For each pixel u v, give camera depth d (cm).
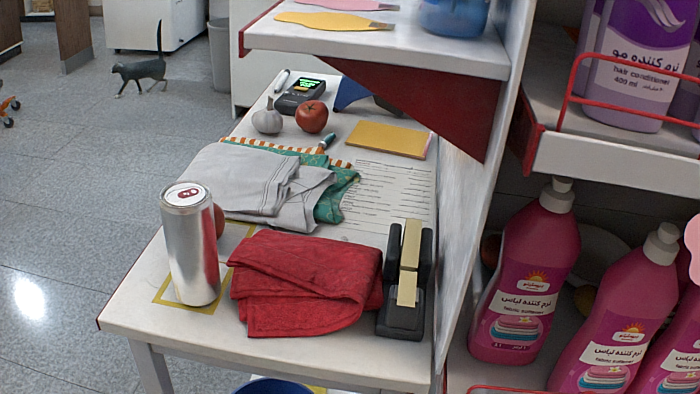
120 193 232.1
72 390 141.4
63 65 351.4
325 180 80.6
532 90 42.7
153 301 59.0
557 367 57.5
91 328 163.5
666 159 34.9
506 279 56.8
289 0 46.3
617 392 54.5
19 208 215.0
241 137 90.6
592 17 38.5
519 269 55.1
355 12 43.8
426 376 53.3
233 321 57.8
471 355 64.8
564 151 36.1
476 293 74.8
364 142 95.2
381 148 93.7
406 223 61.8
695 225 35.9
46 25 478.5
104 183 238.0
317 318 57.7
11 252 189.7
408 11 45.9
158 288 60.9
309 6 44.6
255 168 79.7
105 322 55.6
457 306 47.2
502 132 37.2
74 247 197.2
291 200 75.2
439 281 63.8
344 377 53.8
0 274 178.2
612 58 32.8
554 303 57.9
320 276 60.8
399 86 40.5
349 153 92.7
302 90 108.2
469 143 42.2
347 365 53.9
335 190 81.7
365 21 41.0
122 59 387.1
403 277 56.2
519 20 34.1
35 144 265.6
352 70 40.3
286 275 60.5
